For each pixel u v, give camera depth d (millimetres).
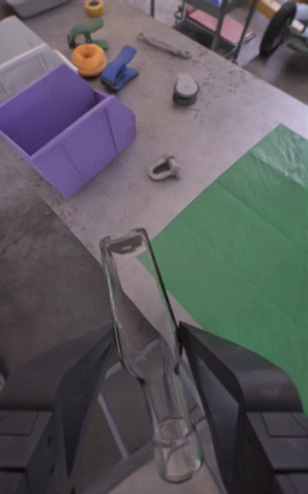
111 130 343
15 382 56
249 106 441
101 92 391
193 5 1226
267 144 404
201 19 1773
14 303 1126
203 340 89
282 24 1479
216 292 313
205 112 439
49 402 53
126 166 398
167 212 362
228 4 1151
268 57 1746
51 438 52
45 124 366
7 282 1166
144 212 363
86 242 347
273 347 286
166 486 265
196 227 349
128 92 467
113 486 270
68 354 72
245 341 289
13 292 1146
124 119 353
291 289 311
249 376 58
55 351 74
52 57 363
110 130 344
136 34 539
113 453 898
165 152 406
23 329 1080
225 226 348
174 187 378
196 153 403
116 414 944
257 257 329
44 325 1083
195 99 442
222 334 292
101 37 539
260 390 55
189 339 106
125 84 476
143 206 367
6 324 1091
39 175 397
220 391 85
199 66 489
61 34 549
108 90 471
